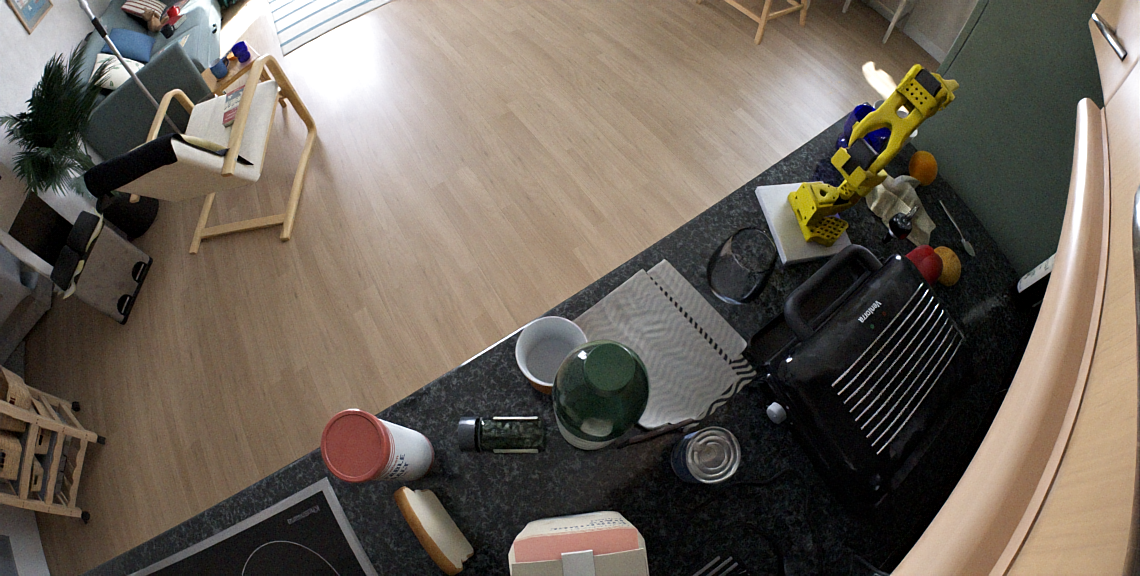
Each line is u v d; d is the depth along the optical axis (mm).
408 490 422
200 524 458
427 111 2059
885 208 636
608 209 1751
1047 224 492
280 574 432
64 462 1093
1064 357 72
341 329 1565
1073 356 71
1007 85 471
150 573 399
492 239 1711
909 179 655
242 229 1783
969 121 592
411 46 2333
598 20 2360
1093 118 129
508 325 1551
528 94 2074
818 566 416
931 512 404
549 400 548
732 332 574
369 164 1925
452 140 1958
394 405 552
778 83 2088
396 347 1528
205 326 1584
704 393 537
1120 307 54
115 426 1350
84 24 1685
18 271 1258
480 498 494
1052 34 327
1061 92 361
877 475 376
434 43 2329
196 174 1296
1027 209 532
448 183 1846
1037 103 423
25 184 1022
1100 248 86
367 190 1856
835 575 407
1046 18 322
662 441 517
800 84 2088
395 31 2429
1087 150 116
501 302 1592
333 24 2551
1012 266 585
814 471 479
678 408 530
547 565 291
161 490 1237
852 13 2504
